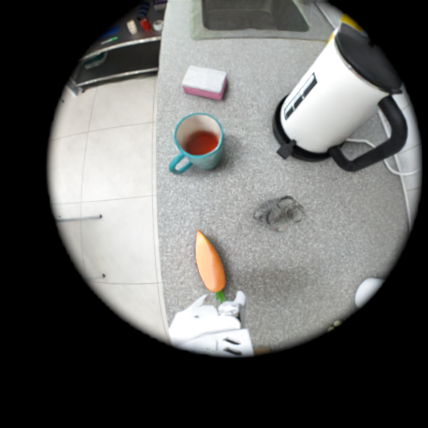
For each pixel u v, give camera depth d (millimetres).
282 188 350
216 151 266
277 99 409
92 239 1052
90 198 1126
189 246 310
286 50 460
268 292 295
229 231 322
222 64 429
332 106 230
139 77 1430
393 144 188
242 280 299
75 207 1098
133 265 1033
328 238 328
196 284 292
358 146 390
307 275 307
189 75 370
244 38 463
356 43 178
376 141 398
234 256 310
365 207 350
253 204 338
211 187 342
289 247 320
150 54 1338
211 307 145
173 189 336
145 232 1097
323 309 289
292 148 354
